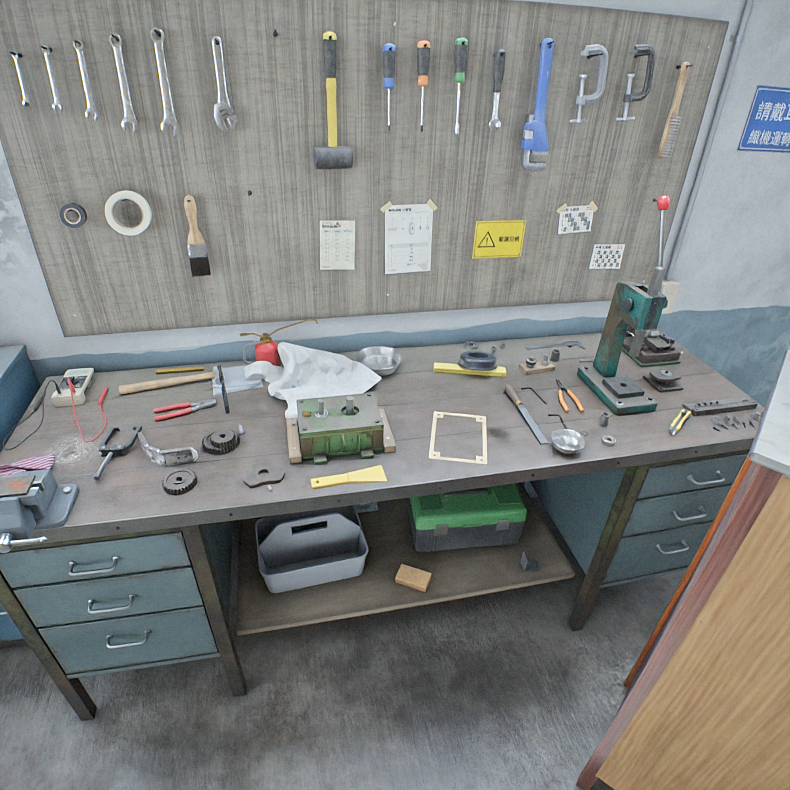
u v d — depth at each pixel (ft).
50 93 3.986
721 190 5.839
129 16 3.831
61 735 5.015
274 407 5.001
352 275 5.385
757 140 5.576
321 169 4.756
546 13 4.413
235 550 7.059
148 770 4.809
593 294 6.134
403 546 6.281
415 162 4.895
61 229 4.552
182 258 4.927
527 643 6.051
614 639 6.106
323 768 4.901
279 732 5.161
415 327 5.998
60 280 4.788
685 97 5.062
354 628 6.160
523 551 6.263
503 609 6.425
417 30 4.296
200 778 4.779
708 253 6.280
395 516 6.681
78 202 4.465
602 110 4.975
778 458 2.504
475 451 4.543
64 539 3.754
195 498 3.976
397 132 4.715
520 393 5.327
